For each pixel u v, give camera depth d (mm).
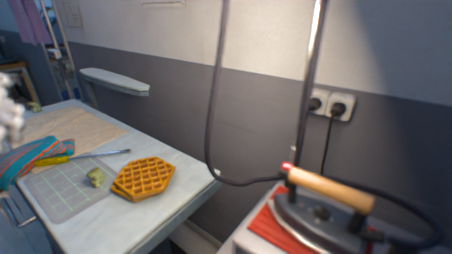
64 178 767
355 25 594
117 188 704
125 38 1266
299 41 696
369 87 626
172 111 1247
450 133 556
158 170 747
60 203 668
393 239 386
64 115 1197
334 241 414
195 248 1493
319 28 423
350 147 719
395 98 599
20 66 2693
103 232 583
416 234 694
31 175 787
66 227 597
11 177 756
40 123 1148
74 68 1864
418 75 553
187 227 1637
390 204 708
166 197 689
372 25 572
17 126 383
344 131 712
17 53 2860
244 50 826
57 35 1819
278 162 921
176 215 659
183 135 1267
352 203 396
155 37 1105
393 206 705
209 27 884
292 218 466
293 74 746
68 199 682
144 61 1236
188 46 991
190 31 952
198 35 933
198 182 747
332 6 609
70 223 608
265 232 484
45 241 1549
